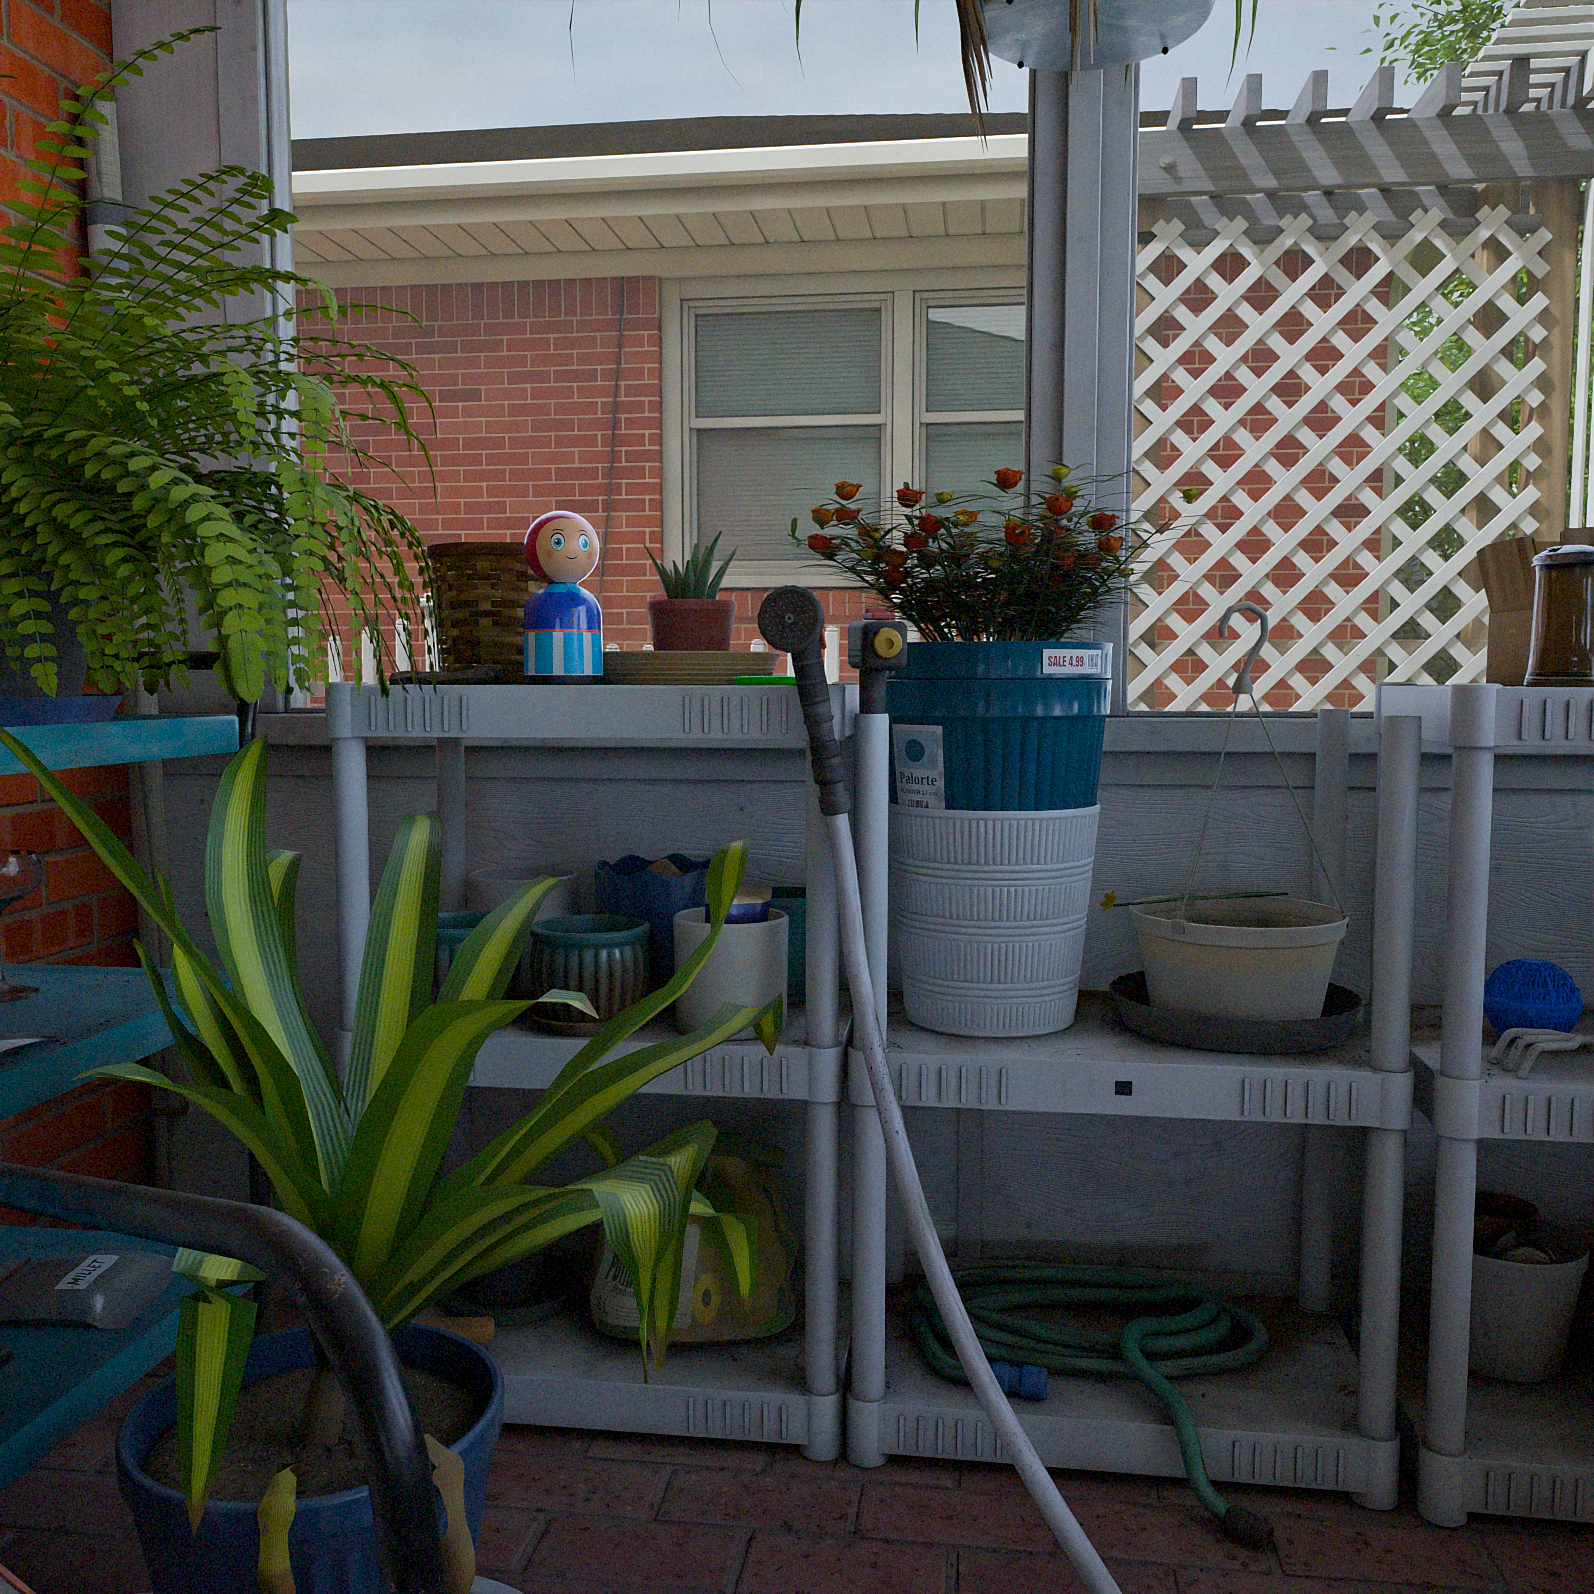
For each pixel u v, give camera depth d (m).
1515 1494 1.465
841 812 1.514
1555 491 3.616
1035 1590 1.378
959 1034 1.618
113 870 1.014
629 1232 0.873
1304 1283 1.820
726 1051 1.579
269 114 2.016
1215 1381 1.633
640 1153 1.059
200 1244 0.651
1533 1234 1.666
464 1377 1.256
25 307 1.228
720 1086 1.583
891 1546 1.447
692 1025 1.608
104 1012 1.416
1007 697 1.539
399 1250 1.050
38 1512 1.505
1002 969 1.591
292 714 2.039
